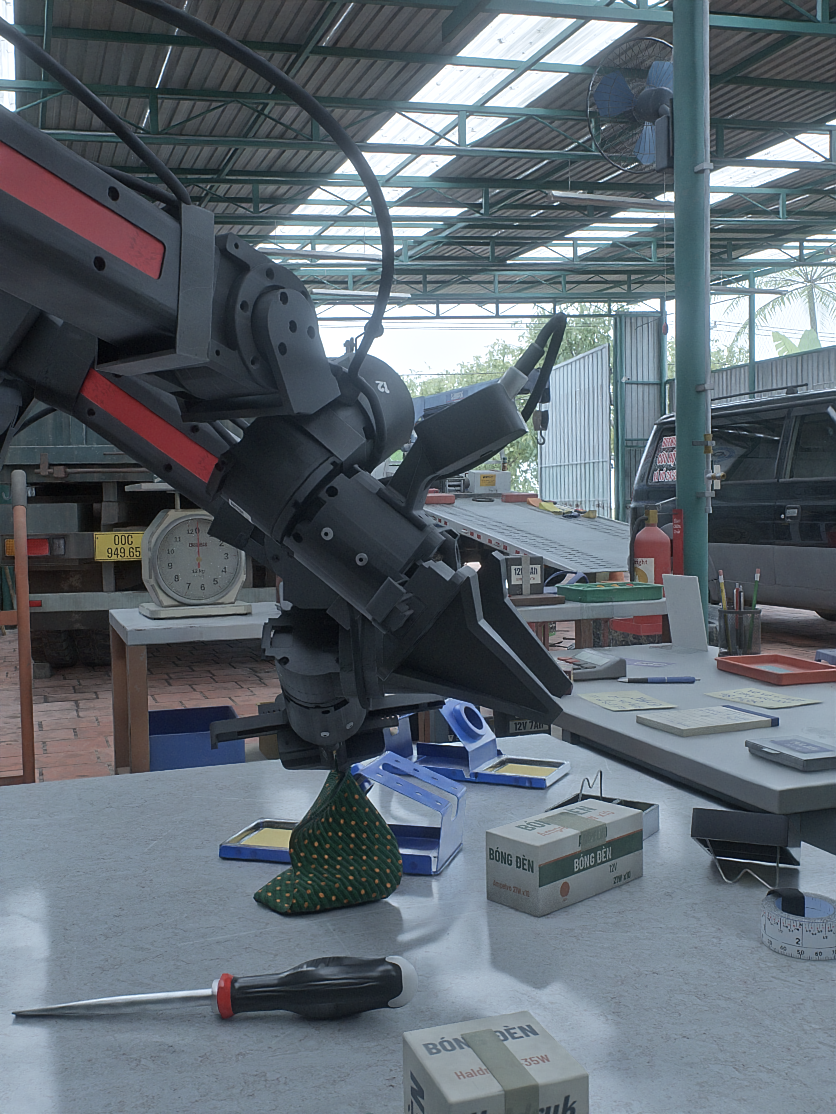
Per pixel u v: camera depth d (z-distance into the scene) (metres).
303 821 0.837
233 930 0.805
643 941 0.771
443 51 7.785
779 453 7.847
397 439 0.599
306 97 0.376
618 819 0.880
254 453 0.534
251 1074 0.600
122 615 2.312
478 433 0.515
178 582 2.240
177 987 0.711
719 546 8.428
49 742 5.108
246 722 0.795
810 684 1.830
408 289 19.295
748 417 8.258
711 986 0.698
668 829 1.033
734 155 11.161
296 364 0.513
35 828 1.074
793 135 10.090
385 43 7.624
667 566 3.816
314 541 0.532
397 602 0.467
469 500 14.720
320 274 16.122
